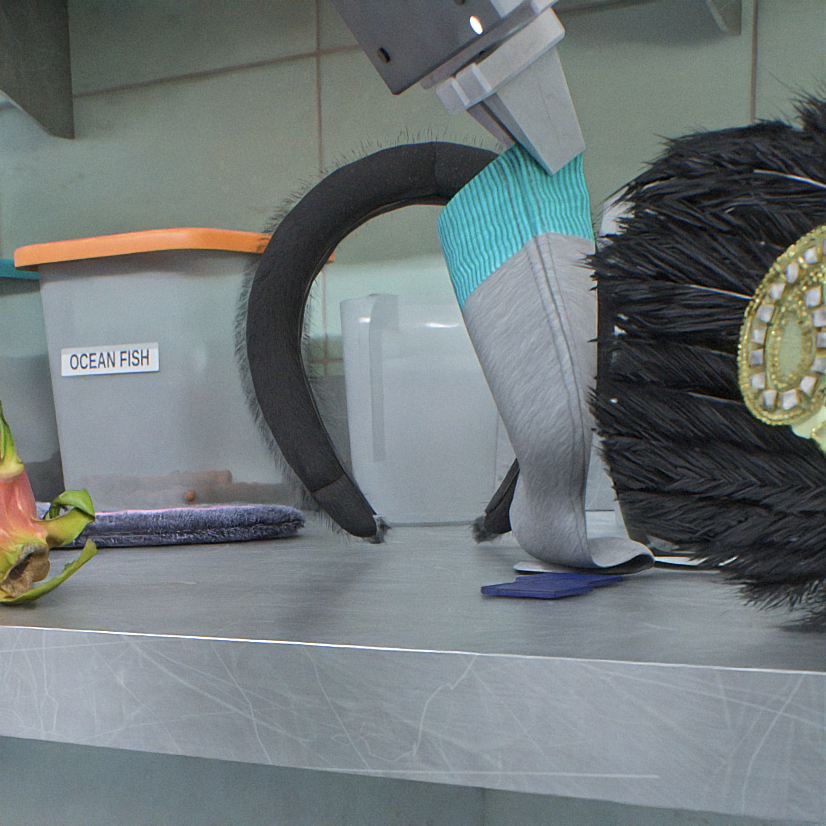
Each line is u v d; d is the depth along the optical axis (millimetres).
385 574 668
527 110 589
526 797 1126
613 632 469
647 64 1019
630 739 417
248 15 1169
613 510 1057
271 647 473
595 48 1036
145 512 865
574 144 601
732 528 462
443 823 1101
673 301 473
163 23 1210
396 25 605
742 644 438
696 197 467
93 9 1242
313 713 469
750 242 456
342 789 997
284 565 725
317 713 468
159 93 1222
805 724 391
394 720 454
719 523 464
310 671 467
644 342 481
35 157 1297
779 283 447
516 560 715
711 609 517
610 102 1036
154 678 499
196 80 1202
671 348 475
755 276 455
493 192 611
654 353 478
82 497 598
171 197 1232
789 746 394
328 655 463
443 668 443
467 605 548
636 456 480
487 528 779
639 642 447
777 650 425
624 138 1035
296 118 1162
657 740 413
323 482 765
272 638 478
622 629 475
